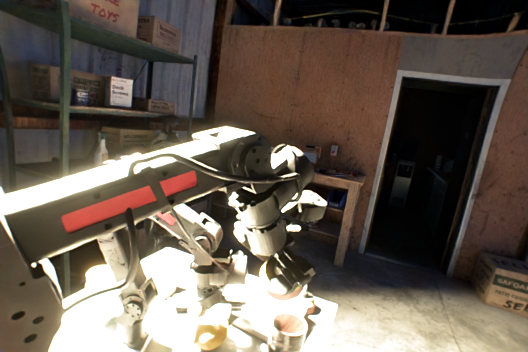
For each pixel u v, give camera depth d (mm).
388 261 3452
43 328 232
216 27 3968
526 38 2738
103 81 2091
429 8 5644
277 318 677
